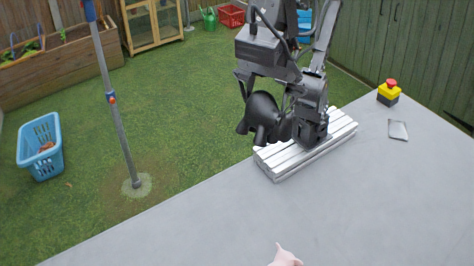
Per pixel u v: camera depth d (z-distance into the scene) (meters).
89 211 1.982
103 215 1.959
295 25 0.520
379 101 1.148
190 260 0.696
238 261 0.691
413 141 0.971
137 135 2.590
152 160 2.352
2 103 2.905
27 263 1.656
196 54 3.722
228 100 2.931
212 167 2.277
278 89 3.046
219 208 0.809
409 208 0.770
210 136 2.544
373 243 0.703
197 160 2.337
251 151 2.391
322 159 0.930
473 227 0.701
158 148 2.455
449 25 2.069
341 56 3.230
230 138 2.516
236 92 3.031
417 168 0.878
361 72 3.053
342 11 3.004
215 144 2.467
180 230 0.759
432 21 2.188
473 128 2.125
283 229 0.752
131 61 3.692
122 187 2.145
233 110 2.806
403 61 2.567
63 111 2.936
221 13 4.381
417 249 0.677
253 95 0.572
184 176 2.217
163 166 2.300
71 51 3.155
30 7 3.202
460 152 0.918
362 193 0.822
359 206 0.790
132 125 2.700
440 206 0.765
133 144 2.502
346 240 0.716
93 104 2.999
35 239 1.794
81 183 2.180
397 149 0.946
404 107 1.119
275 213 0.790
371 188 0.833
